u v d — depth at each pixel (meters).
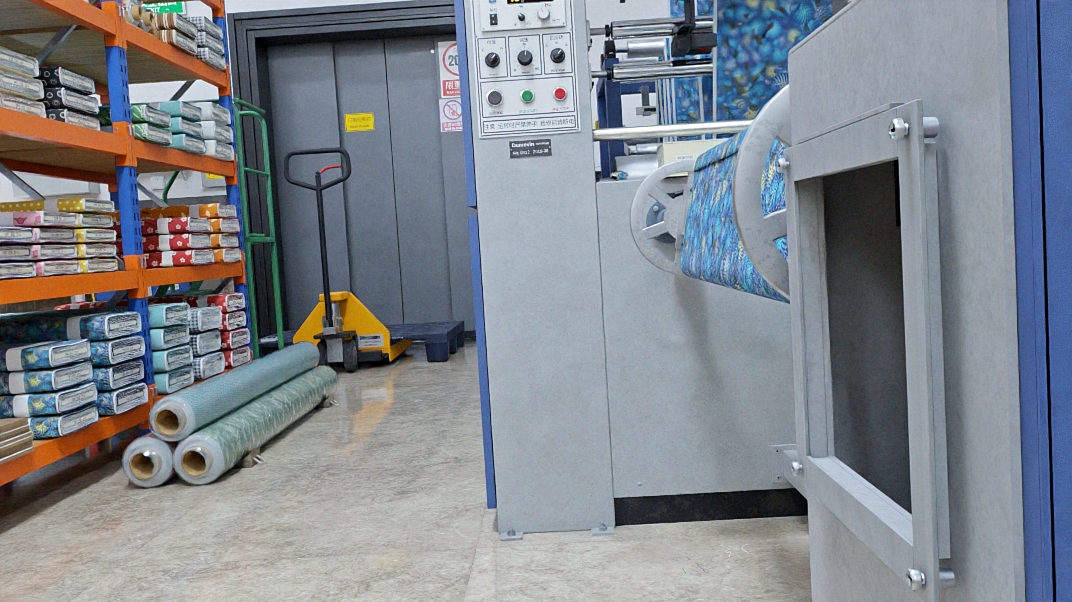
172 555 2.101
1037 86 0.332
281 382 3.677
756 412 2.070
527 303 2.066
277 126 6.403
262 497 2.559
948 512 0.416
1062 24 0.331
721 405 2.071
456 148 6.386
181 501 2.570
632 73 2.272
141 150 3.247
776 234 0.778
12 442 2.343
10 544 2.264
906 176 0.403
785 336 2.059
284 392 3.529
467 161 2.055
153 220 3.606
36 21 3.031
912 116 0.392
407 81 6.405
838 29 0.527
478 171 2.050
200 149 3.755
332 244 6.446
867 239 0.633
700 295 2.057
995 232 0.357
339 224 6.436
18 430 2.376
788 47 2.248
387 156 6.440
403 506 2.383
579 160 2.044
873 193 0.631
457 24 2.037
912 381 0.410
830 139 0.506
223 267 3.991
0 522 2.470
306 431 3.472
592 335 2.067
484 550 2.003
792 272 0.602
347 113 6.427
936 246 0.408
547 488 2.091
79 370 2.708
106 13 3.045
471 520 2.226
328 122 6.394
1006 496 0.361
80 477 2.942
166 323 3.297
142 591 1.882
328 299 4.941
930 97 0.409
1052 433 0.340
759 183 0.774
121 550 2.162
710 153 1.456
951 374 0.405
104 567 2.047
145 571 2.003
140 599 1.838
